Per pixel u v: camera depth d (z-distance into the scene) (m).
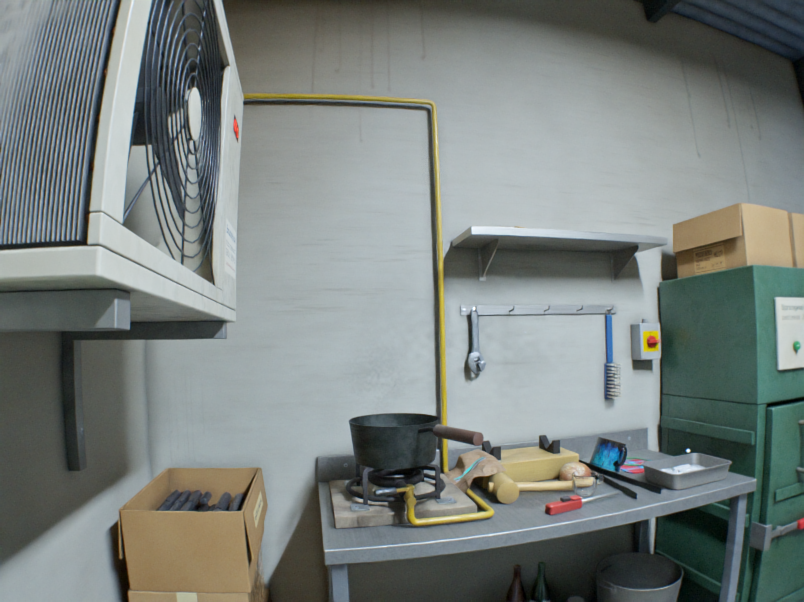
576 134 1.724
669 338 1.674
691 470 1.261
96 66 0.336
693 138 1.837
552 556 1.623
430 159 1.613
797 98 2.017
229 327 1.471
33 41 0.324
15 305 0.367
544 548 1.618
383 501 1.141
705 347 1.487
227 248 0.916
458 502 1.166
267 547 1.453
